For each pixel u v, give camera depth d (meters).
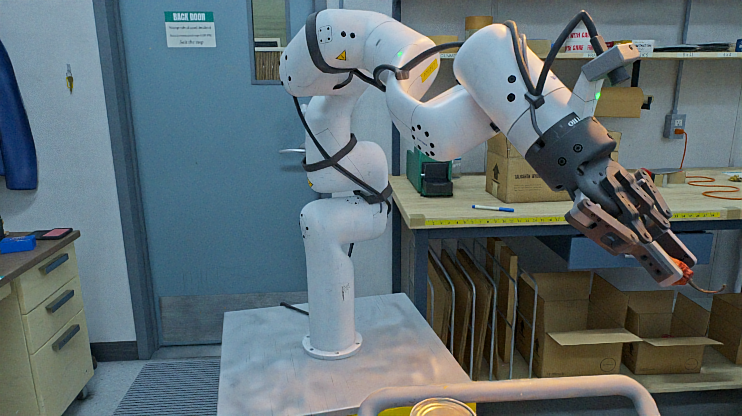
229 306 2.600
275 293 2.603
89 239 2.356
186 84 2.328
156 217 2.463
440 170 1.947
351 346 1.053
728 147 2.495
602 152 0.474
